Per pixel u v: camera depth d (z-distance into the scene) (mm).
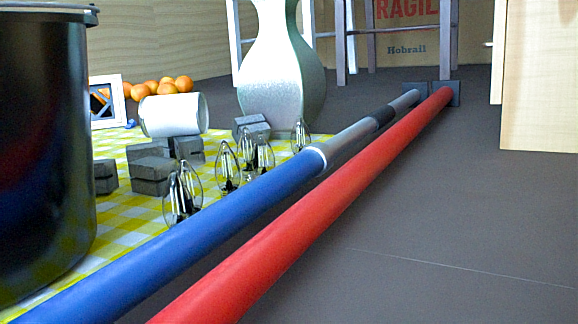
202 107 849
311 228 422
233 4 1921
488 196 568
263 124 891
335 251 460
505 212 519
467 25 2126
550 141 724
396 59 2334
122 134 1147
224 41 2685
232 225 457
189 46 2418
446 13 1526
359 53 2422
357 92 1553
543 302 353
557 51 685
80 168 452
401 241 470
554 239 449
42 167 396
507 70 726
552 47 687
